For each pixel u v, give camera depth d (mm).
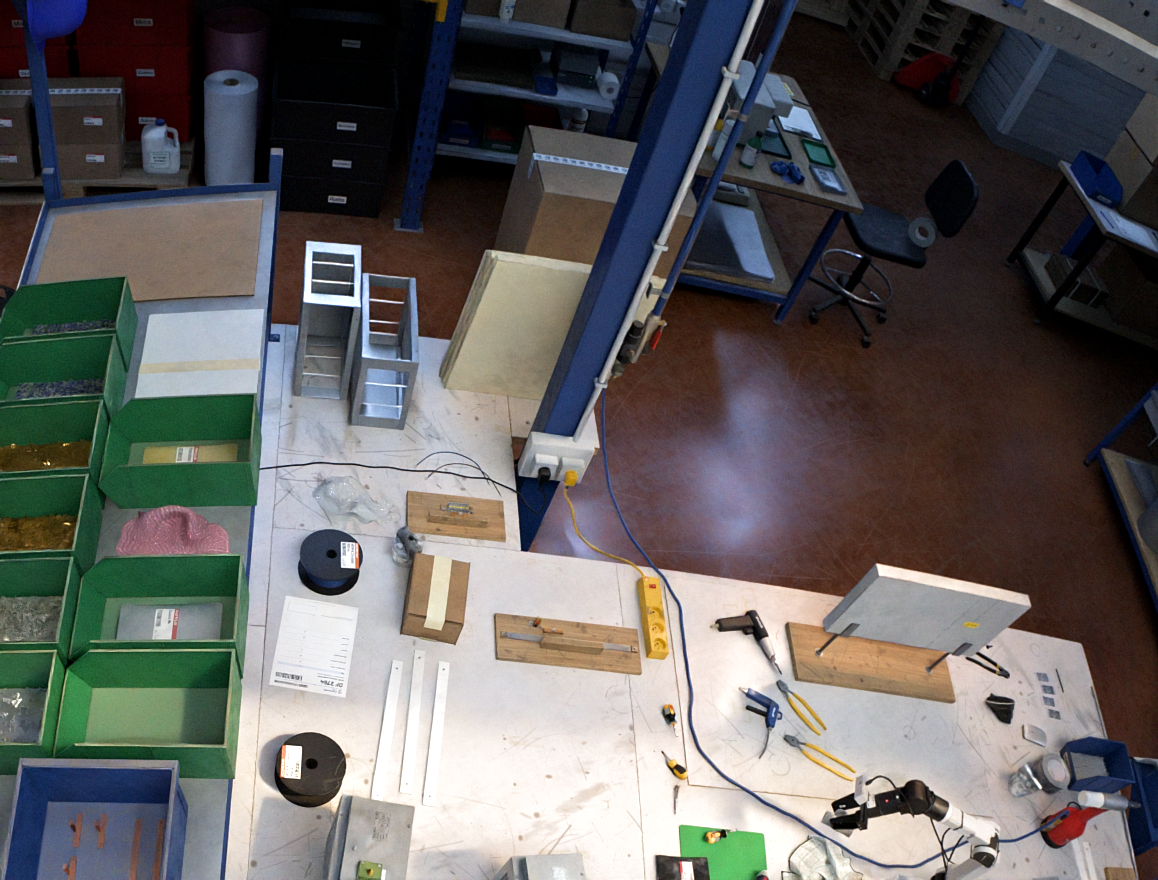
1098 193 3900
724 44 1610
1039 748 2710
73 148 4379
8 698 2066
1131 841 2682
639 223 2095
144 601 2146
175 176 4565
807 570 3931
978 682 2788
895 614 2499
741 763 2668
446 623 2697
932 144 5352
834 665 2761
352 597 2842
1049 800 2647
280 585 2854
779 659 2789
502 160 4618
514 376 2995
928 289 4697
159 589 2118
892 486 4125
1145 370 4633
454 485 2991
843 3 5815
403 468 3011
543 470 2862
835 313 4549
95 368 2373
